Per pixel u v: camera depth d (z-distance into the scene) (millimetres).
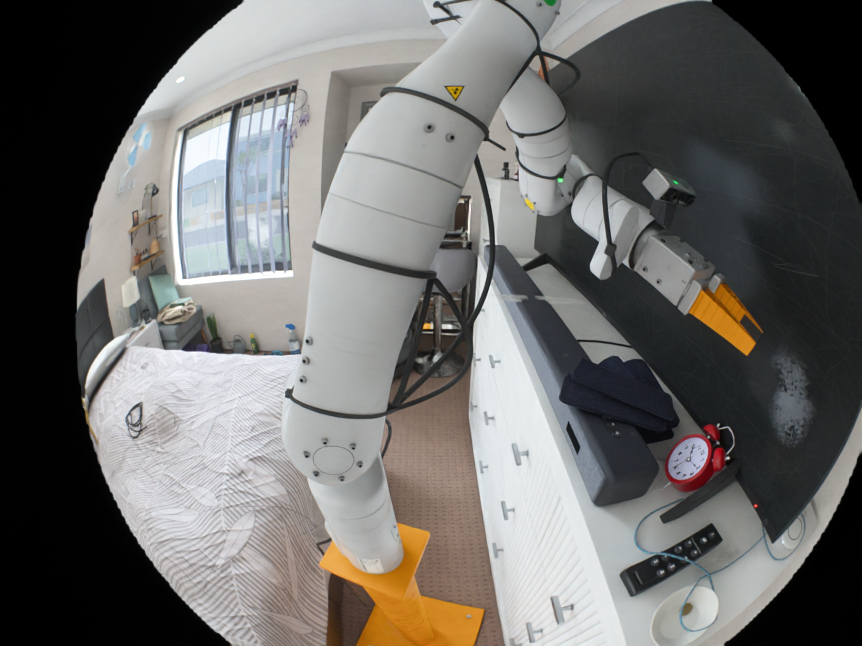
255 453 823
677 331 548
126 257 1344
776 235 290
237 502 640
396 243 205
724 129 339
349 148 192
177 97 1067
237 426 910
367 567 370
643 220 336
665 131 504
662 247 311
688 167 464
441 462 1679
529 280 1040
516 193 1461
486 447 1349
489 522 1234
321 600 637
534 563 618
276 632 356
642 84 529
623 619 235
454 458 1712
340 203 195
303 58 1511
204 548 440
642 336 669
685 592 233
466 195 2777
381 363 241
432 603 940
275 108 1700
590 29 1133
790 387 269
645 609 241
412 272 221
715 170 394
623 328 751
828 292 198
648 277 335
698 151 424
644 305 661
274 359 1320
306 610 561
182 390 940
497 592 935
